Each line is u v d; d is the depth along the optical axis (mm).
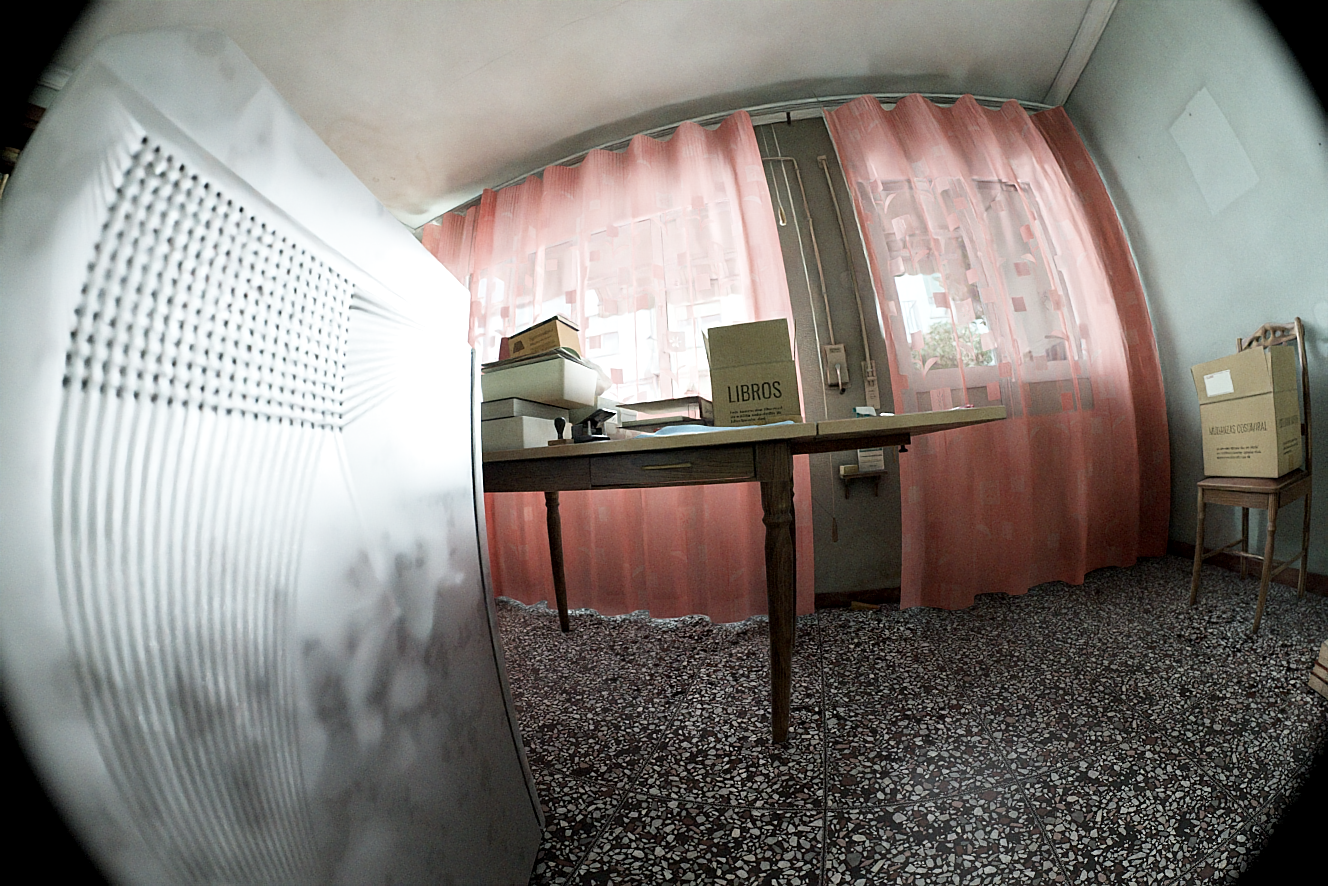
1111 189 1054
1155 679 406
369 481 291
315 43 778
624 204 1932
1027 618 1035
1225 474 463
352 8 710
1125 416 1058
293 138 166
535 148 1998
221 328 135
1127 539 1017
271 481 178
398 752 235
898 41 1185
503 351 1775
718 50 1396
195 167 85
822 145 1747
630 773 701
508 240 2096
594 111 1772
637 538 1795
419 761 259
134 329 72
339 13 699
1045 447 1273
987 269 1495
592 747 800
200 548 113
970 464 1301
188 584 99
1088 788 281
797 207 1778
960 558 1276
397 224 342
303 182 193
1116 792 225
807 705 917
